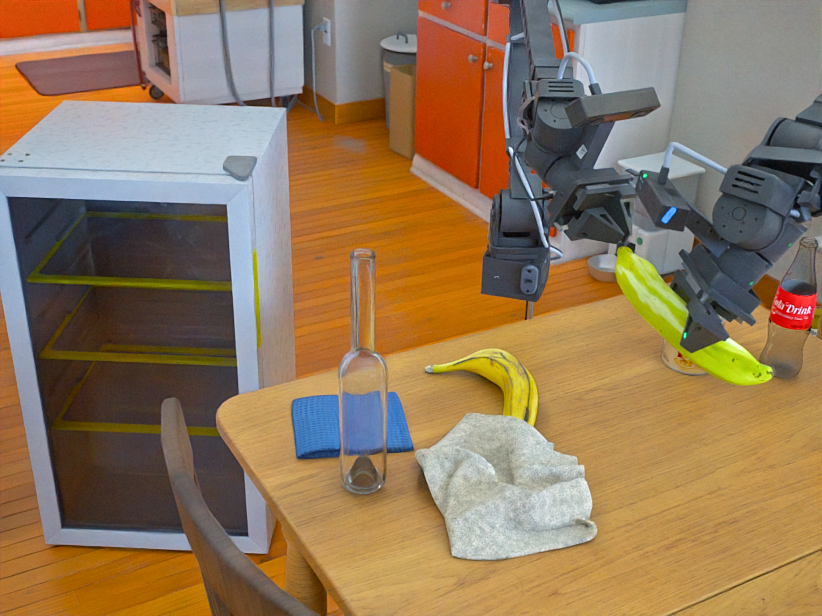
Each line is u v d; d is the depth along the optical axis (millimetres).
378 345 3124
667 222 1074
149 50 5017
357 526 1241
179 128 2159
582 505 1249
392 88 4473
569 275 3563
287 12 4777
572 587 1159
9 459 2595
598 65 3365
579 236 1284
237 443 1382
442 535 1230
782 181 1066
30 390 2123
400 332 3194
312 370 2991
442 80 4023
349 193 4165
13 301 2030
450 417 1445
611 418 1452
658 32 3428
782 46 3138
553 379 1538
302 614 931
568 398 1494
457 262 3633
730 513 1276
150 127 2161
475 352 1534
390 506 1274
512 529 1225
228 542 1012
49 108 5028
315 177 4309
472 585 1158
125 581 2230
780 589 1163
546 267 1775
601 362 1583
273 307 2233
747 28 3240
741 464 1364
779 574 1184
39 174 1919
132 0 5012
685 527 1252
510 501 1211
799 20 3065
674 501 1295
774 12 3138
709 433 1425
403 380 1526
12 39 5842
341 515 1258
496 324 3251
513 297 1756
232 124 2189
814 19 3019
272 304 2219
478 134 3888
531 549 1205
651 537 1235
